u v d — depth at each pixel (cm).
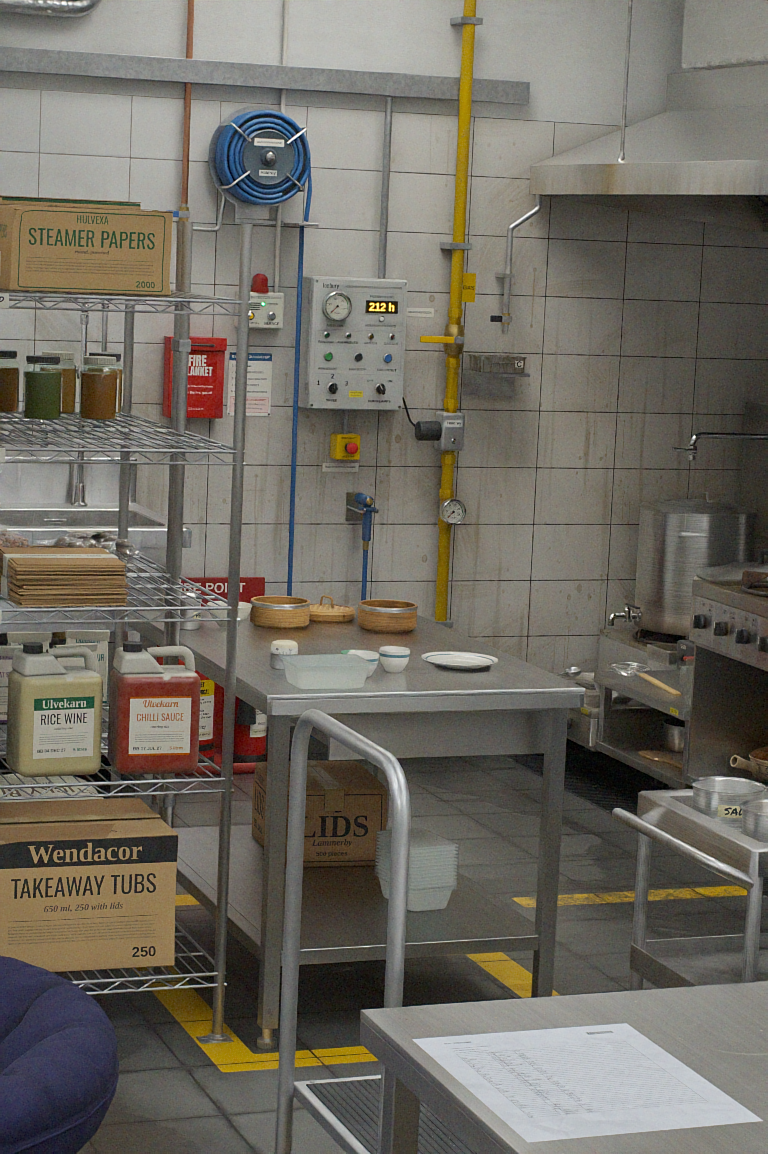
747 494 897.7
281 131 814.4
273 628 626.8
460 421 855.5
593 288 877.7
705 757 763.7
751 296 899.5
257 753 835.2
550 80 861.1
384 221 841.2
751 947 421.2
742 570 795.0
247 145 810.5
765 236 897.9
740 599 726.5
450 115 850.4
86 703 539.4
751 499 894.9
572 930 658.1
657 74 874.5
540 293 871.1
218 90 821.5
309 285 831.6
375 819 626.1
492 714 570.0
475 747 569.7
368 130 841.2
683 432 897.9
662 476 897.5
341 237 843.3
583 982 612.3
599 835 764.8
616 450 889.8
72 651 542.3
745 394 904.3
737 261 895.5
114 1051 456.0
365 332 837.3
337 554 859.1
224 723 546.7
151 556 765.6
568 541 888.4
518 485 878.7
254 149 811.5
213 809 776.4
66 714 537.9
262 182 813.9
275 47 826.1
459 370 864.8
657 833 437.0
